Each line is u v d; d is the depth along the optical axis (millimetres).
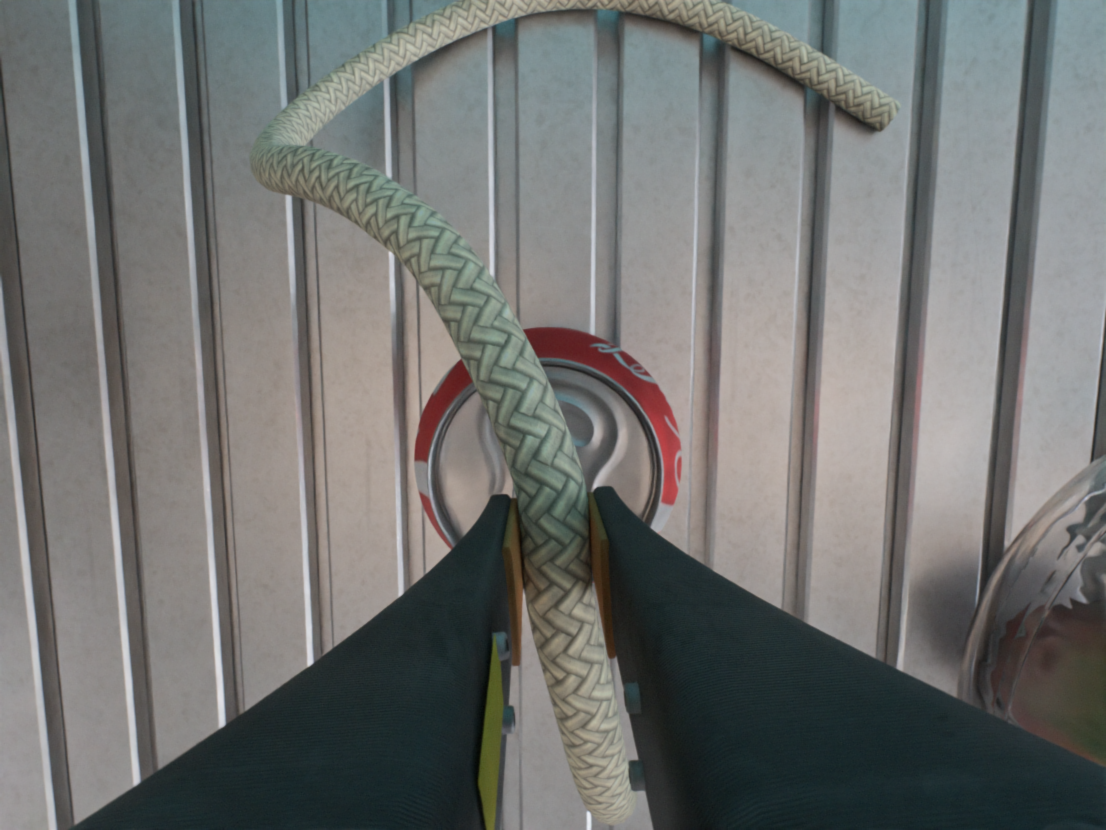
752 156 252
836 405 263
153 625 280
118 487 277
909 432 268
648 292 259
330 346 264
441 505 152
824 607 273
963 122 249
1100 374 271
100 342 267
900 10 245
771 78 248
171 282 263
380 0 248
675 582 69
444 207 257
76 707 286
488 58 250
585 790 126
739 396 263
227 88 253
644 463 148
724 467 267
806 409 273
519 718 283
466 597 69
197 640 281
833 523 269
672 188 254
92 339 266
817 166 263
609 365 150
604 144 264
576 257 258
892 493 279
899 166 251
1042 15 249
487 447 148
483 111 252
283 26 251
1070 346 258
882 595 284
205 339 270
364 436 268
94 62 262
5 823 293
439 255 111
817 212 262
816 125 261
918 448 264
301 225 269
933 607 272
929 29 254
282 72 253
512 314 111
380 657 57
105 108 267
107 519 275
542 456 102
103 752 288
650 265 258
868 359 260
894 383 263
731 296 259
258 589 277
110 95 254
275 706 50
